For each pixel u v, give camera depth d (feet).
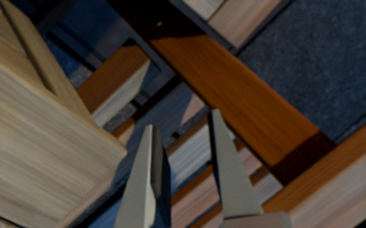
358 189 1.162
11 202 1.322
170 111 1.874
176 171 2.090
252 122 1.375
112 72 1.875
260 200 2.387
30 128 1.190
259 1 1.551
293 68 3.772
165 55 1.698
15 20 1.675
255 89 1.413
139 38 3.226
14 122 1.166
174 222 2.301
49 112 1.177
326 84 3.983
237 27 1.588
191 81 1.576
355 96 4.171
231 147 0.523
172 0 3.120
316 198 1.136
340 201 1.171
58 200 1.368
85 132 1.246
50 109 1.173
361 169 1.115
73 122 1.216
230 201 0.462
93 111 1.853
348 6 3.552
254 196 0.456
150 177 0.546
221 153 0.521
